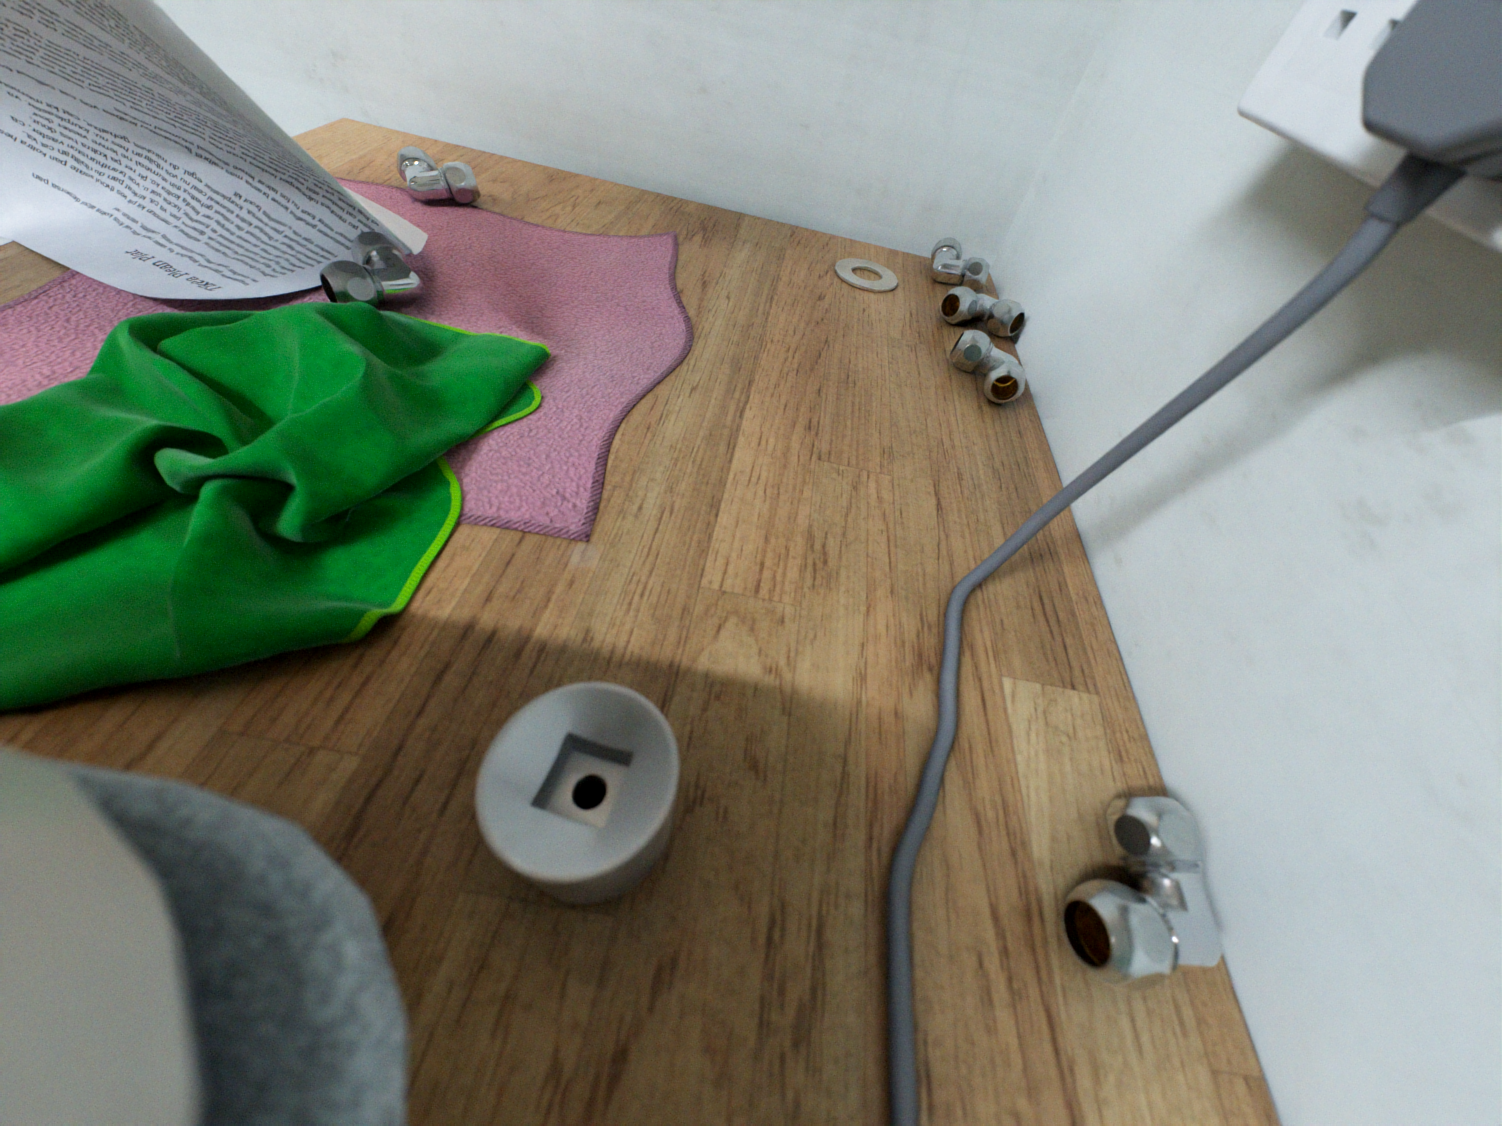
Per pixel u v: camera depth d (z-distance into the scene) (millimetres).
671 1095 123
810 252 436
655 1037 129
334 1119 54
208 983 58
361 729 160
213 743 151
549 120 443
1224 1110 139
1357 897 136
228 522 169
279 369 224
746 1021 134
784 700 189
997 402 332
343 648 174
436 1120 115
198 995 58
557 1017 128
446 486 219
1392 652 139
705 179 462
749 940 144
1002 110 403
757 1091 126
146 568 177
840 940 147
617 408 271
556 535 215
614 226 404
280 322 216
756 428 281
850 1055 133
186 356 214
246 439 208
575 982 133
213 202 303
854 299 396
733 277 385
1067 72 382
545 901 142
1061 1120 132
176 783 73
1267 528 179
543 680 179
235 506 177
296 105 457
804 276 406
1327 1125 133
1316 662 156
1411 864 127
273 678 165
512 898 141
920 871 162
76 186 292
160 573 177
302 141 404
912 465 284
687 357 312
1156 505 230
